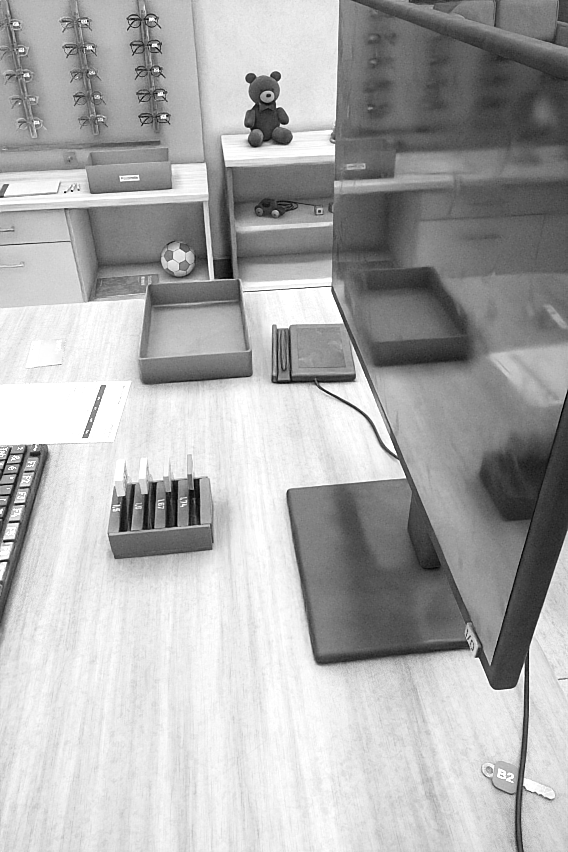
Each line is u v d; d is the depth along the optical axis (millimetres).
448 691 577
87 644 623
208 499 728
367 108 548
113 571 694
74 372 1017
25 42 2451
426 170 413
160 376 977
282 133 2550
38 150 2650
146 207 2859
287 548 716
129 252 2966
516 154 291
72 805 507
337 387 969
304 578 665
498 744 539
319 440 868
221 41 2548
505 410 324
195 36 2529
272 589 671
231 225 2591
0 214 2411
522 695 573
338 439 869
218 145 2766
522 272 294
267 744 542
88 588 677
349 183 641
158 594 669
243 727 554
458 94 351
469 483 382
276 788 514
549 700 569
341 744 541
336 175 703
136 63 2531
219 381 988
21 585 681
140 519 705
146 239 2940
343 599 642
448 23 361
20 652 617
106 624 640
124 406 940
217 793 512
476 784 514
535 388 291
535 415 293
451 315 389
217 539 728
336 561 681
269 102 2517
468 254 355
